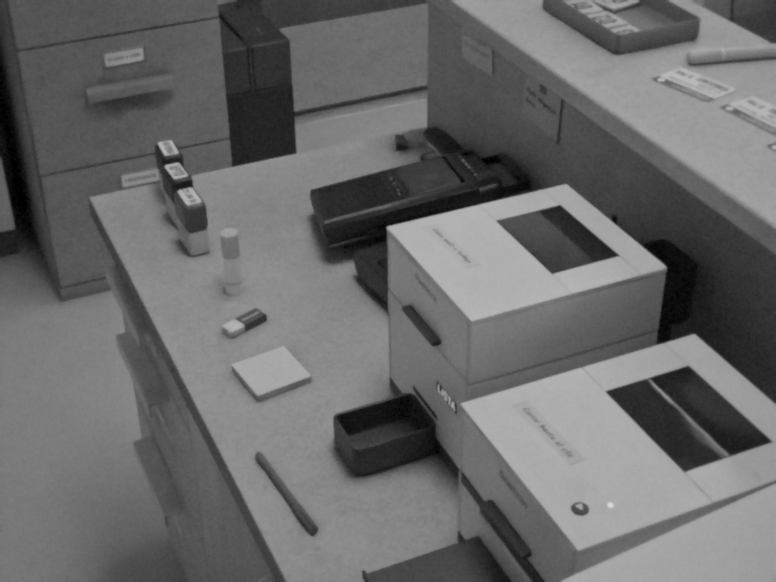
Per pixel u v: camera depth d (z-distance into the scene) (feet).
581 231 4.853
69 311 9.905
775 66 5.004
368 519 4.436
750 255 4.631
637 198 5.255
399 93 13.266
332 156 6.822
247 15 11.179
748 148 4.399
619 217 5.424
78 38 8.974
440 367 4.482
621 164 5.308
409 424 4.843
